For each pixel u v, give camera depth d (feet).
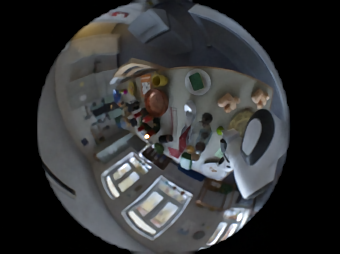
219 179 1.612
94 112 4.065
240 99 0.713
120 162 7.850
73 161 2.815
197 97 1.236
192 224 1.962
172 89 1.489
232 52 0.825
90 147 6.404
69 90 2.304
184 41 1.457
